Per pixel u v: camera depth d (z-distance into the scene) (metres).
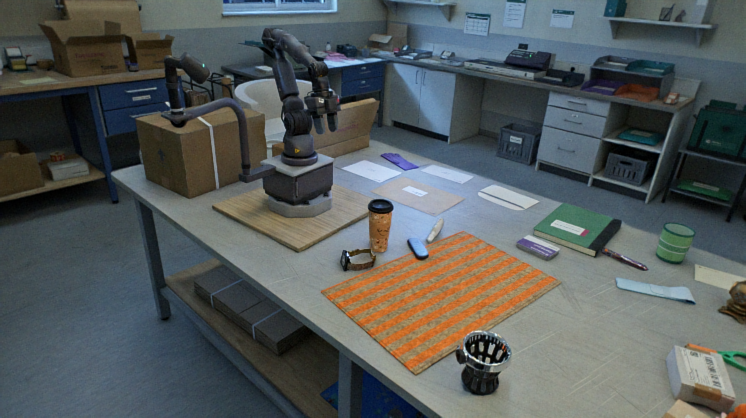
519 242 1.567
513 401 0.991
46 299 2.431
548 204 1.893
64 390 1.919
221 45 4.381
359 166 2.175
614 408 0.986
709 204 3.895
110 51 3.172
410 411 1.645
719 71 3.743
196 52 4.230
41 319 2.293
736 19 3.579
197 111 1.240
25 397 1.880
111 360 2.075
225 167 1.888
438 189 1.975
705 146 3.592
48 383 1.947
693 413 0.872
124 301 2.444
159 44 3.373
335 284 1.339
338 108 1.478
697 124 3.592
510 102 4.992
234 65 4.482
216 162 1.845
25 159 3.002
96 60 3.122
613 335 1.194
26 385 1.933
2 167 2.924
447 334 1.164
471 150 4.880
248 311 1.982
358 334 1.156
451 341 1.142
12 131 3.428
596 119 3.900
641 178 3.854
